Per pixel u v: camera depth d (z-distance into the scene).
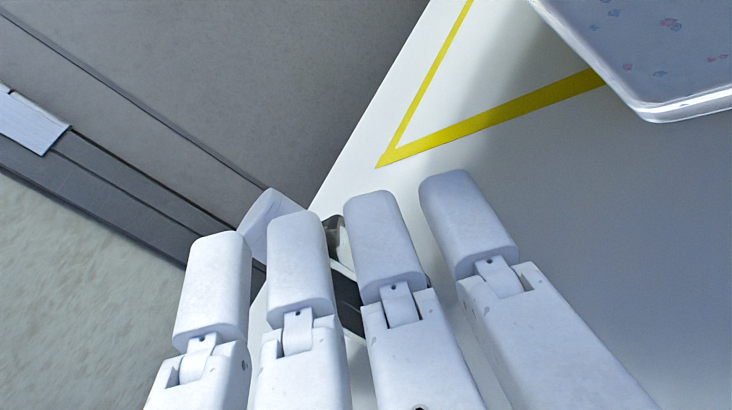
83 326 0.394
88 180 0.400
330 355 0.067
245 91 0.507
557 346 0.058
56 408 0.376
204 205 0.467
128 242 0.421
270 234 0.096
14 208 0.378
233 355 0.075
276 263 0.088
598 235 0.124
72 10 0.425
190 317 0.082
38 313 0.378
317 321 0.077
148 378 0.415
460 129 0.239
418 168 0.255
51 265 0.387
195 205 0.464
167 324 0.430
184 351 0.083
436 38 0.394
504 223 0.161
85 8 0.431
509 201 0.167
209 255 0.094
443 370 0.059
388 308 0.075
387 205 0.095
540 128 0.178
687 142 0.118
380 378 0.061
